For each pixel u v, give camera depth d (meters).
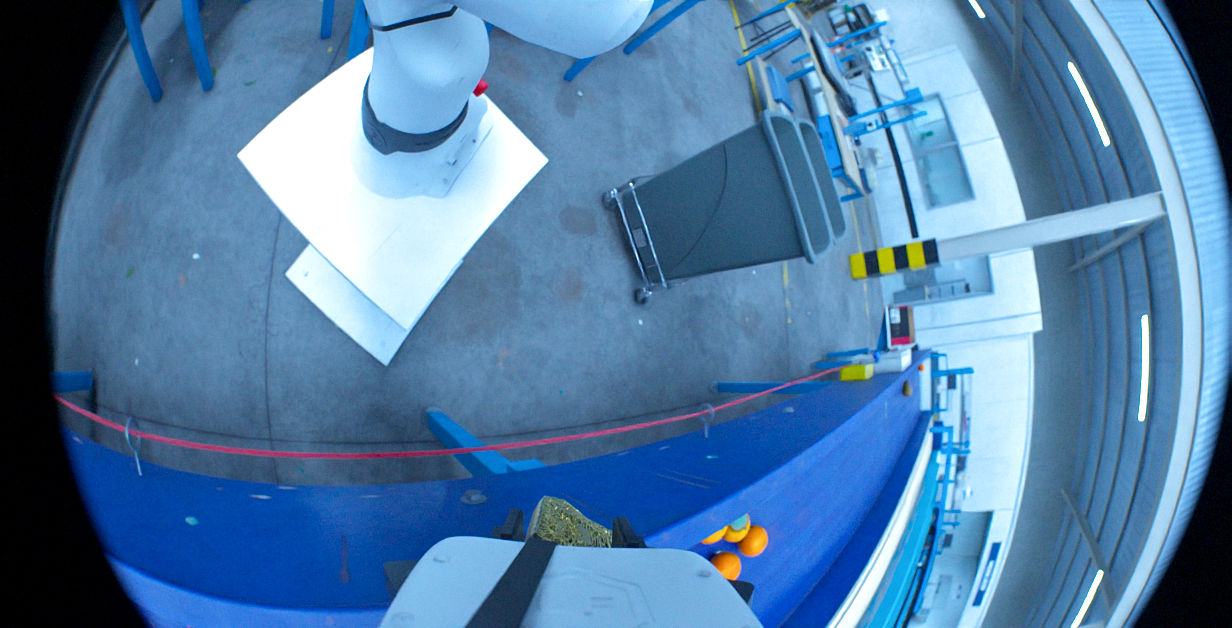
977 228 4.314
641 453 0.549
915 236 5.182
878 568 0.853
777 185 1.079
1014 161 5.938
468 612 0.058
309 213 0.316
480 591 0.068
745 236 1.223
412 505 0.291
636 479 0.427
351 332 0.907
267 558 0.115
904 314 1.566
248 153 0.251
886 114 5.556
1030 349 3.472
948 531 6.249
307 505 0.219
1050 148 4.751
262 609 0.066
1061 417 4.464
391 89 0.233
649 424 0.567
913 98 3.090
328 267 0.875
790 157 1.242
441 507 0.301
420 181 0.386
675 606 0.073
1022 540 4.310
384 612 0.123
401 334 1.020
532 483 0.404
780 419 0.726
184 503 0.095
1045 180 5.213
